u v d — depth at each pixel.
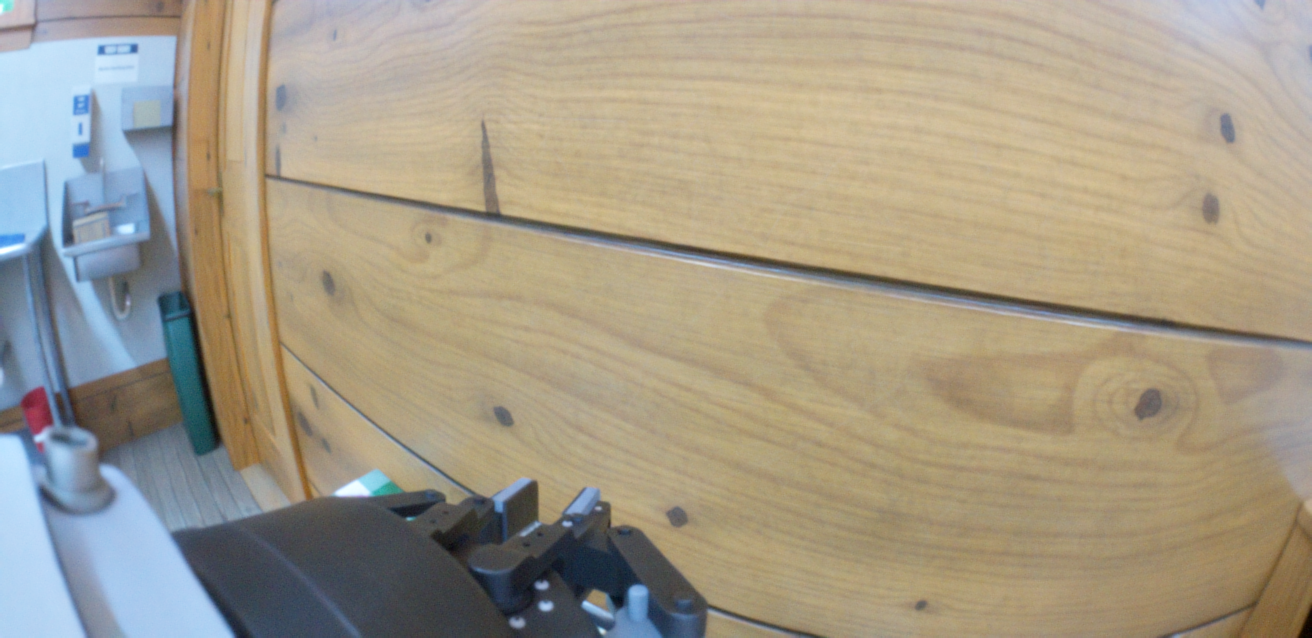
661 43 0.319
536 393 0.407
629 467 0.372
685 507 0.353
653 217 0.337
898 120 0.257
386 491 0.512
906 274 0.264
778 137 0.292
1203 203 0.148
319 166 0.554
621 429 0.371
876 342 0.277
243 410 1.313
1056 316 0.218
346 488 0.495
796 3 0.276
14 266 0.509
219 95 1.151
